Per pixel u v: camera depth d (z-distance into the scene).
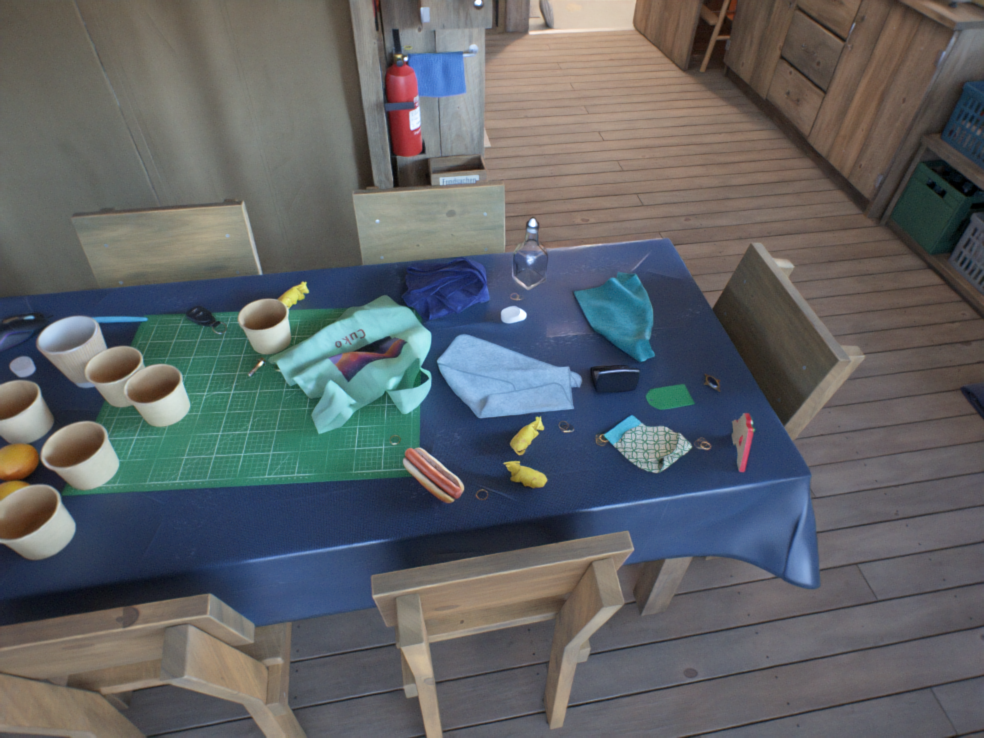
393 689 1.591
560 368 1.294
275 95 2.095
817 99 3.337
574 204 3.139
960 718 1.576
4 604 0.962
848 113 3.126
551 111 3.841
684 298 1.475
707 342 1.375
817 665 1.654
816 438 2.168
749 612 1.746
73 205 2.246
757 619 1.733
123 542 1.022
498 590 0.989
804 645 1.688
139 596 1.015
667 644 1.681
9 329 1.301
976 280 2.645
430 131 2.390
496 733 1.527
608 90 4.068
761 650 1.677
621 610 1.741
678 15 4.230
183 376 1.270
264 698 1.168
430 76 2.180
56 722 1.019
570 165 3.401
